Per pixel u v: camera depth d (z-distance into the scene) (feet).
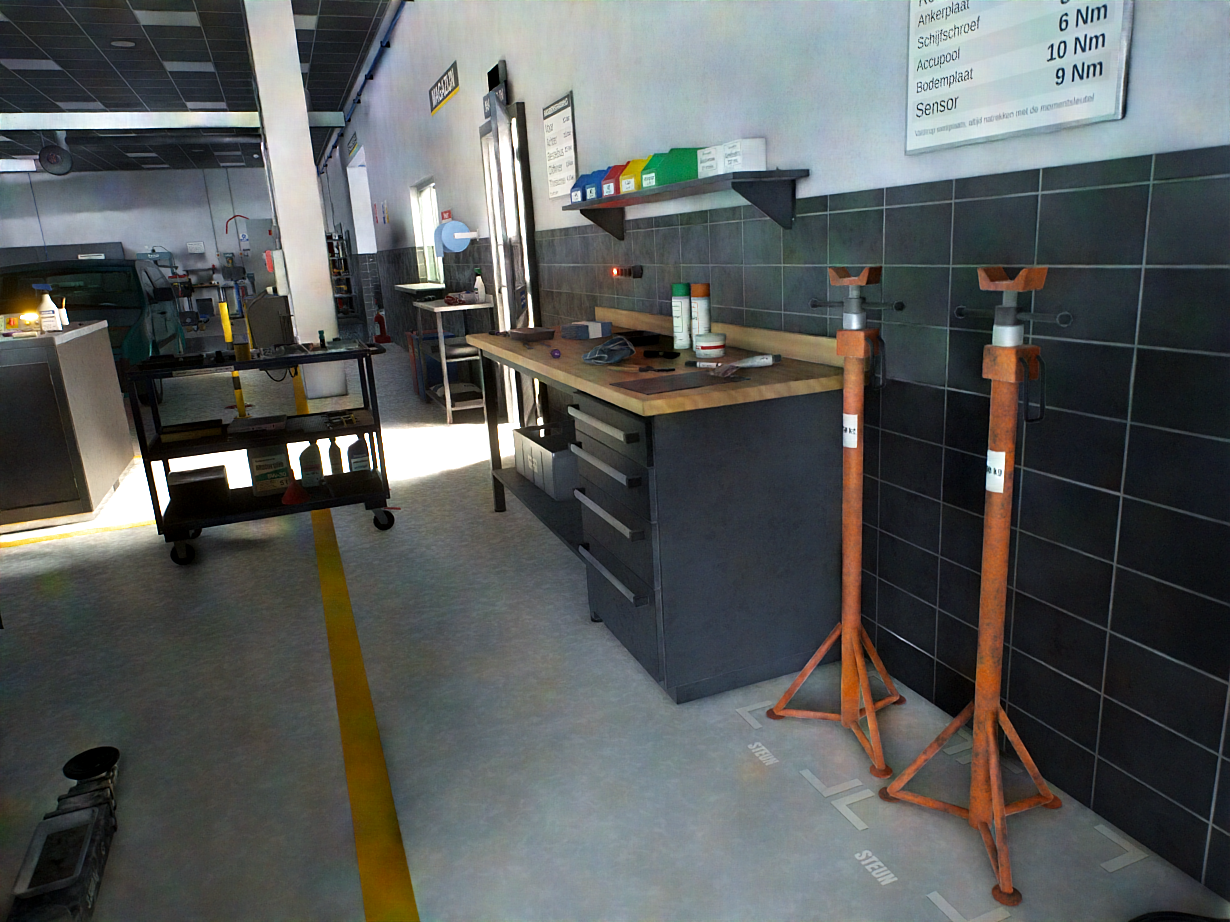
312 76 39.890
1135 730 5.729
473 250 22.580
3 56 32.900
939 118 6.519
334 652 9.399
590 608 9.802
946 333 6.819
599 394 7.952
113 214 72.287
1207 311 4.865
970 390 6.669
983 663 5.682
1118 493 5.580
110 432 17.274
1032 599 6.398
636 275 12.345
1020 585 6.489
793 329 8.872
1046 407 6.015
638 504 7.592
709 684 7.995
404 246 34.587
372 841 6.317
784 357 8.942
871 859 5.826
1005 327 5.087
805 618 8.245
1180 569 5.254
